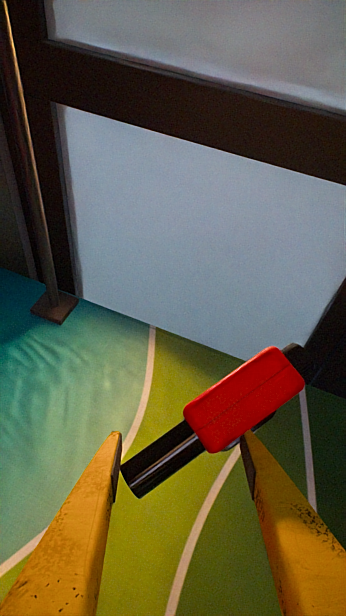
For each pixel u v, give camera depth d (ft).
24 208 3.368
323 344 3.194
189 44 2.129
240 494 1.731
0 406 1.885
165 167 2.691
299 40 1.941
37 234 1.856
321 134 2.130
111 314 2.301
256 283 3.099
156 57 2.234
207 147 2.483
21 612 0.404
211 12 1.995
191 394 2.018
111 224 3.239
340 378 3.357
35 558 0.464
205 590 1.501
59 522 0.514
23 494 1.652
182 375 2.085
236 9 1.950
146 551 1.563
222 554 1.580
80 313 2.285
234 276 3.133
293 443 1.902
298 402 2.047
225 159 2.494
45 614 0.401
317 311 3.066
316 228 2.588
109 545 1.564
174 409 1.957
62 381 1.998
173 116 2.361
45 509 1.624
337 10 1.815
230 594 1.500
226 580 1.527
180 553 1.569
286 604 0.455
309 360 0.685
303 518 0.514
